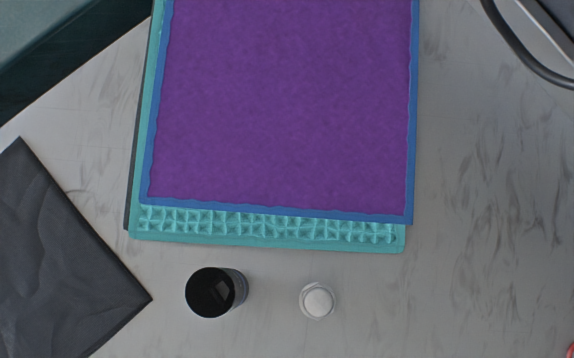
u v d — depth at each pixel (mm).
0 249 339
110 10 403
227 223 339
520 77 360
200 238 337
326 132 348
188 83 354
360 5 363
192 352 331
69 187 349
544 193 347
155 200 340
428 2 370
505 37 275
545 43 324
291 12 362
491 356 329
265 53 357
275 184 342
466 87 359
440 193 347
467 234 342
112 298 333
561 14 316
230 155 345
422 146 352
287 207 340
